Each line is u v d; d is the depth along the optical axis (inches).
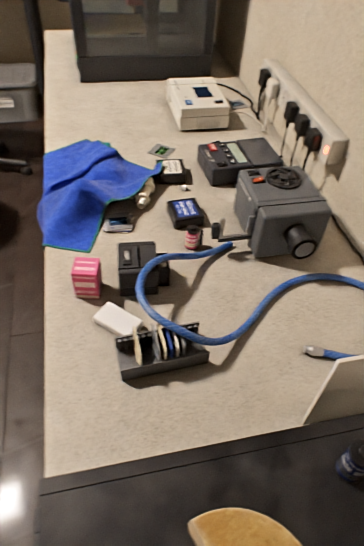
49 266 30.02
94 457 21.37
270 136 44.23
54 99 47.09
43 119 105.26
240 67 53.47
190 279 29.94
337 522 14.99
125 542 14.22
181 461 16.10
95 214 32.90
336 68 33.59
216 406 23.58
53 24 103.89
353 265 31.83
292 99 38.25
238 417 23.22
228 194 36.98
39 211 35.48
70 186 32.32
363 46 30.12
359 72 30.90
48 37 59.53
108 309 26.93
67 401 23.29
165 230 33.31
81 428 22.33
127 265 27.36
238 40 53.02
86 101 47.20
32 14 82.54
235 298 28.98
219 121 43.71
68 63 53.90
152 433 22.36
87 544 14.12
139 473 15.73
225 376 24.88
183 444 22.06
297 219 29.28
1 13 99.99
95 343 25.92
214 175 36.72
